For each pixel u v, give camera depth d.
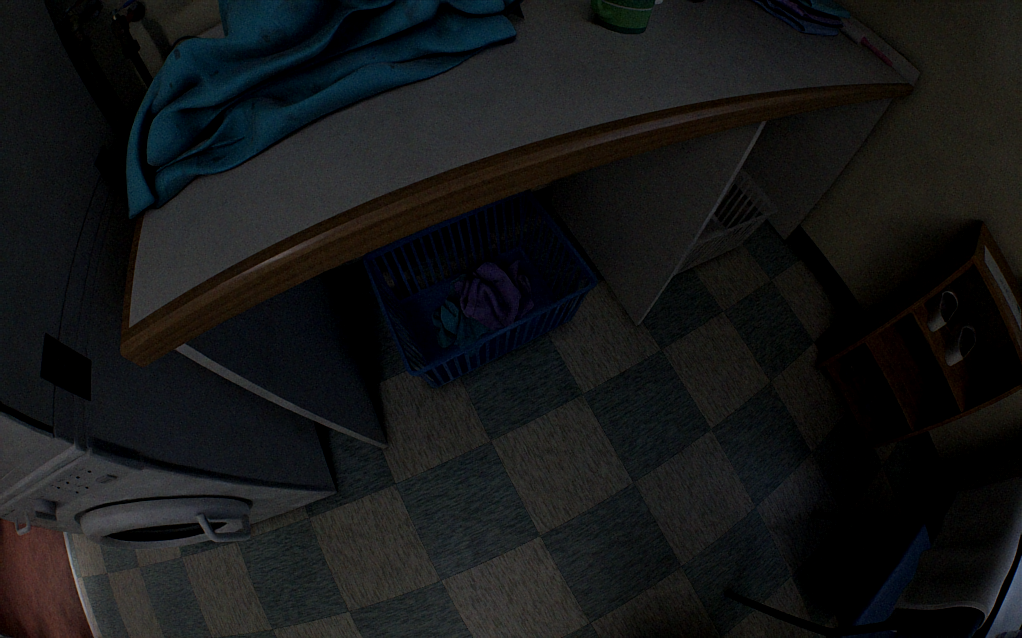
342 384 0.883
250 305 0.285
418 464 1.020
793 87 0.428
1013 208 0.417
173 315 0.242
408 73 0.356
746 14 0.581
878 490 0.919
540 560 0.903
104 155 0.377
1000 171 0.429
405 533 0.926
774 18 0.606
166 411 0.427
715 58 0.439
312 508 0.937
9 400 0.126
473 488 0.995
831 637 0.416
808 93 0.427
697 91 0.385
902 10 0.507
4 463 0.124
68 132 0.270
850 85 0.481
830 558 0.832
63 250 0.267
